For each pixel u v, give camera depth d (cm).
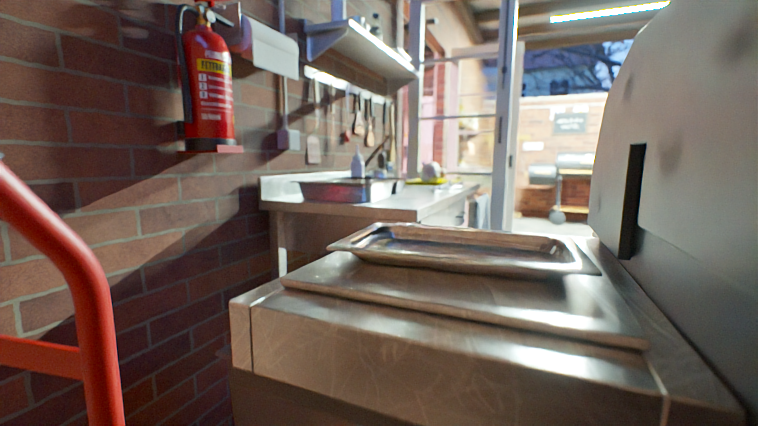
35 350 32.9
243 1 118.0
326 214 116.7
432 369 24.3
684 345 24.2
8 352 33.8
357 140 200.9
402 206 110.1
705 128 21.2
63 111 74.9
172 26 95.9
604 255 47.0
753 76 16.8
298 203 120.6
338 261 40.1
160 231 96.4
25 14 68.4
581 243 49.4
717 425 18.3
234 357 32.0
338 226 123.4
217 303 116.0
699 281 23.9
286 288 34.4
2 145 66.6
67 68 75.1
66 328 77.9
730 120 18.5
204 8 93.0
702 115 21.7
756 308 17.9
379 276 35.0
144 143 90.9
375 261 38.9
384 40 226.8
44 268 73.6
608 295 30.4
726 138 18.8
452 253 43.4
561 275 32.5
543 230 531.4
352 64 189.8
